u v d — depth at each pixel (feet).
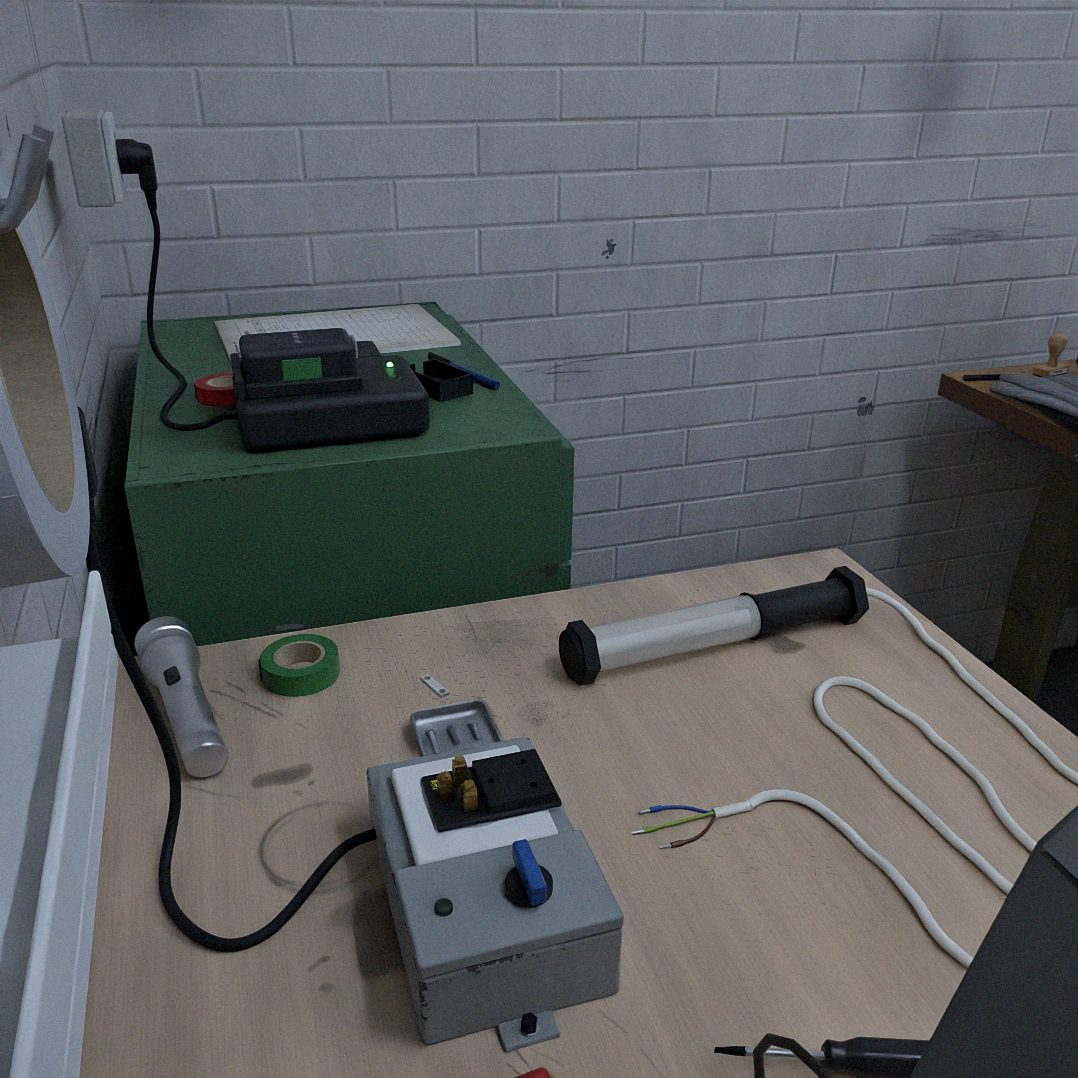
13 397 0.958
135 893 2.036
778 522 6.599
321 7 4.537
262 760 2.399
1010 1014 0.605
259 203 4.809
